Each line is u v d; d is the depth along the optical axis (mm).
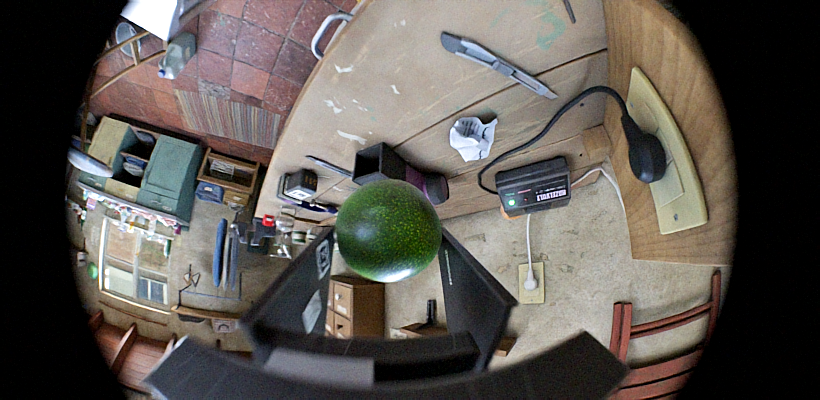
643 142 63
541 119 191
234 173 1887
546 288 410
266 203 532
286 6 517
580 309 321
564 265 390
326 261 90
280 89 1024
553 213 445
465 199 492
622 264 266
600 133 169
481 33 107
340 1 559
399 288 809
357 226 84
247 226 735
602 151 174
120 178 571
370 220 81
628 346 174
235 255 1434
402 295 786
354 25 105
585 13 59
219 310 1425
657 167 55
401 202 83
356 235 84
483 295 53
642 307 185
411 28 110
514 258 503
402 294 788
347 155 290
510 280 494
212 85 804
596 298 297
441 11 94
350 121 215
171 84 607
